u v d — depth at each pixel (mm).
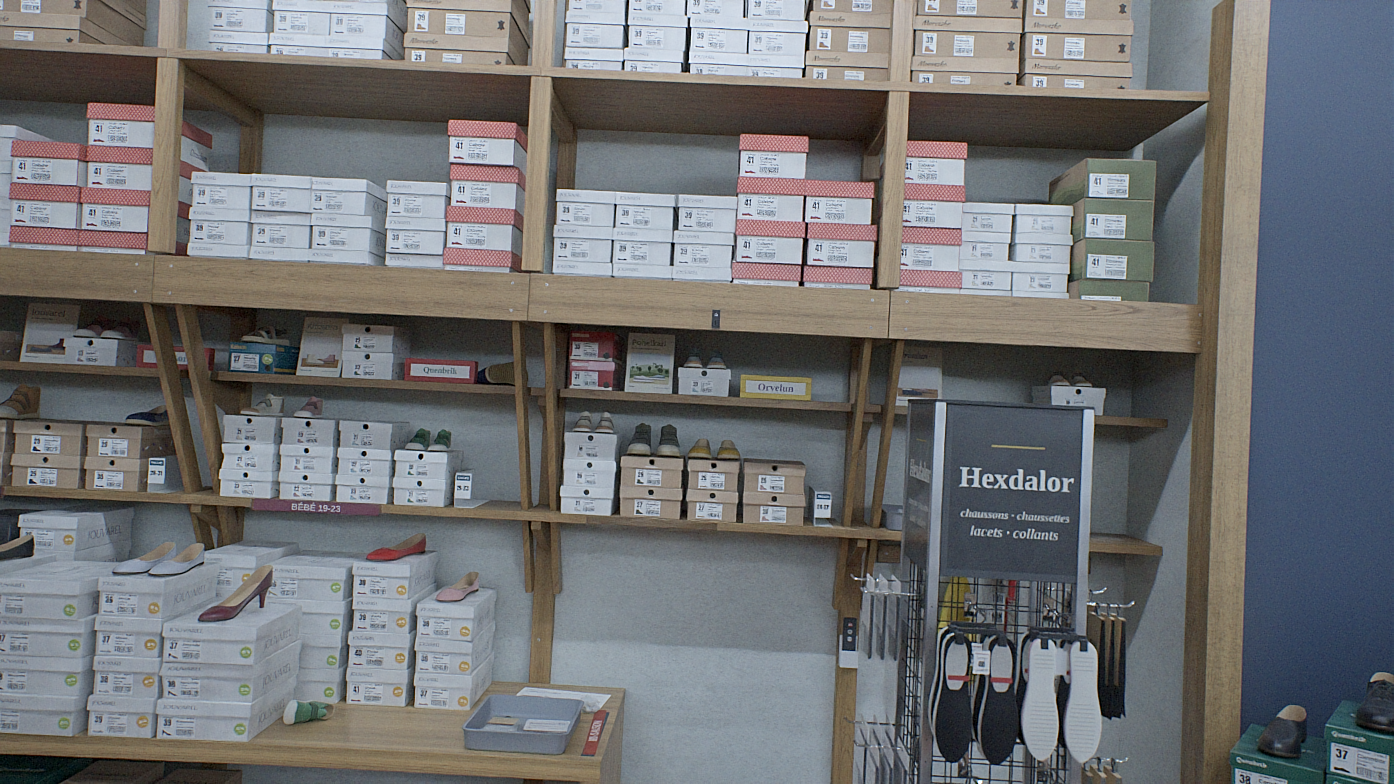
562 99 3284
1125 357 3578
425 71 3071
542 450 3578
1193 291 3149
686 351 3617
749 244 3086
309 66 3088
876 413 3596
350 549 3634
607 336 3344
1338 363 2919
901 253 3084
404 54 3389
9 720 2869
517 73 3056
